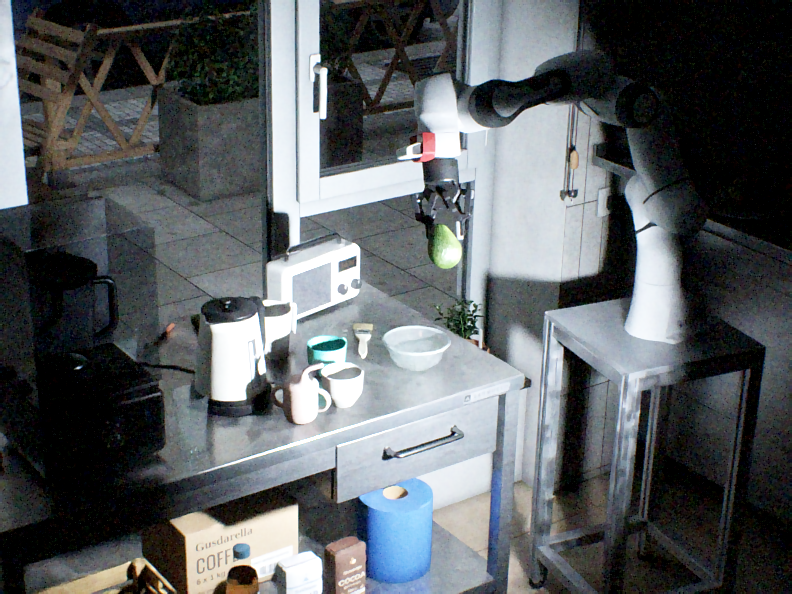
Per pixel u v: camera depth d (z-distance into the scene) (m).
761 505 4.310
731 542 3.840
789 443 4.166
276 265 3.587
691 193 3.480
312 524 3.834
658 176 3.477
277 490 3.599
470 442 3.403
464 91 3.151
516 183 4.341
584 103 3.406
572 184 4.101
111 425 2.936
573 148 4.122
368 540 3.577
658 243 3.593
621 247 4.372
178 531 3.433
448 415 3.333
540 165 4.233
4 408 3.022
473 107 3.089
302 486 4.008
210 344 3.161
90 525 2.885
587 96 3.299
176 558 3.479
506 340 4.551
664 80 4.232
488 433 3.426
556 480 4.571
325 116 3.915
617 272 4.400
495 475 3.524
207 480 3.000
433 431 3.324
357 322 3.659
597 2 3.985
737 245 4.163
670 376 3.538
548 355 3.820
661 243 3.593
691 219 3.466
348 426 3.169
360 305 3.755
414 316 3.697
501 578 3.629
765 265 4.093
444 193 3.135
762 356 3.633
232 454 3.048
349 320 3.669
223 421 3.178
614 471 3.612
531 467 4.589
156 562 3.589
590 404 4.537
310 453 3.132
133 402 2.948
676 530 4.394
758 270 4.119
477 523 4.413
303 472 3.148
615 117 3.335
